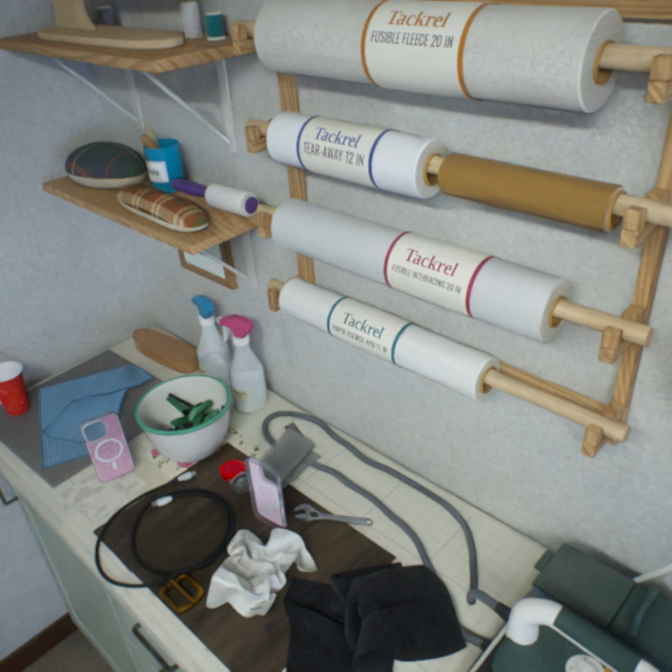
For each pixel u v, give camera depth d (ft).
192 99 4.296
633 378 2.868
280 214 3.597
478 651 3.252
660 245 2.503
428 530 3.893
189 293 5.490
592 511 3.446
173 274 5.540
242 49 3.240
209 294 5.262
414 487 4.162
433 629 3.340
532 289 2.694
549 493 3.606
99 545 3.921
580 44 2.087
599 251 2.784
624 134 2.505
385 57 2.591
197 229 3.797
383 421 4.380
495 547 3.761
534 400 3.000
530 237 2.987
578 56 2.094
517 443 3.609
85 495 4.295
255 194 4.008
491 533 3.847
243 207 3.965
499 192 2.593
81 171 4.540
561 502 3.572
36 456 4.591
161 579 3.652
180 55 3.292
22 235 5.017
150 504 4.174
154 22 4.221
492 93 2.396
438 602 3.448
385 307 3.874
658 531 3.206
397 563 3.701
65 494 4.313
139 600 3.601
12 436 4.792
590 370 3.074
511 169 2.577
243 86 3.895
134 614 3.591
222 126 4.201
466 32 2.338
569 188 2.415
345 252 3.305
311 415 4.866
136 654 4.826
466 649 3.252
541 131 2.731
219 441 4.475
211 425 4.322
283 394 5.139
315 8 2.833
